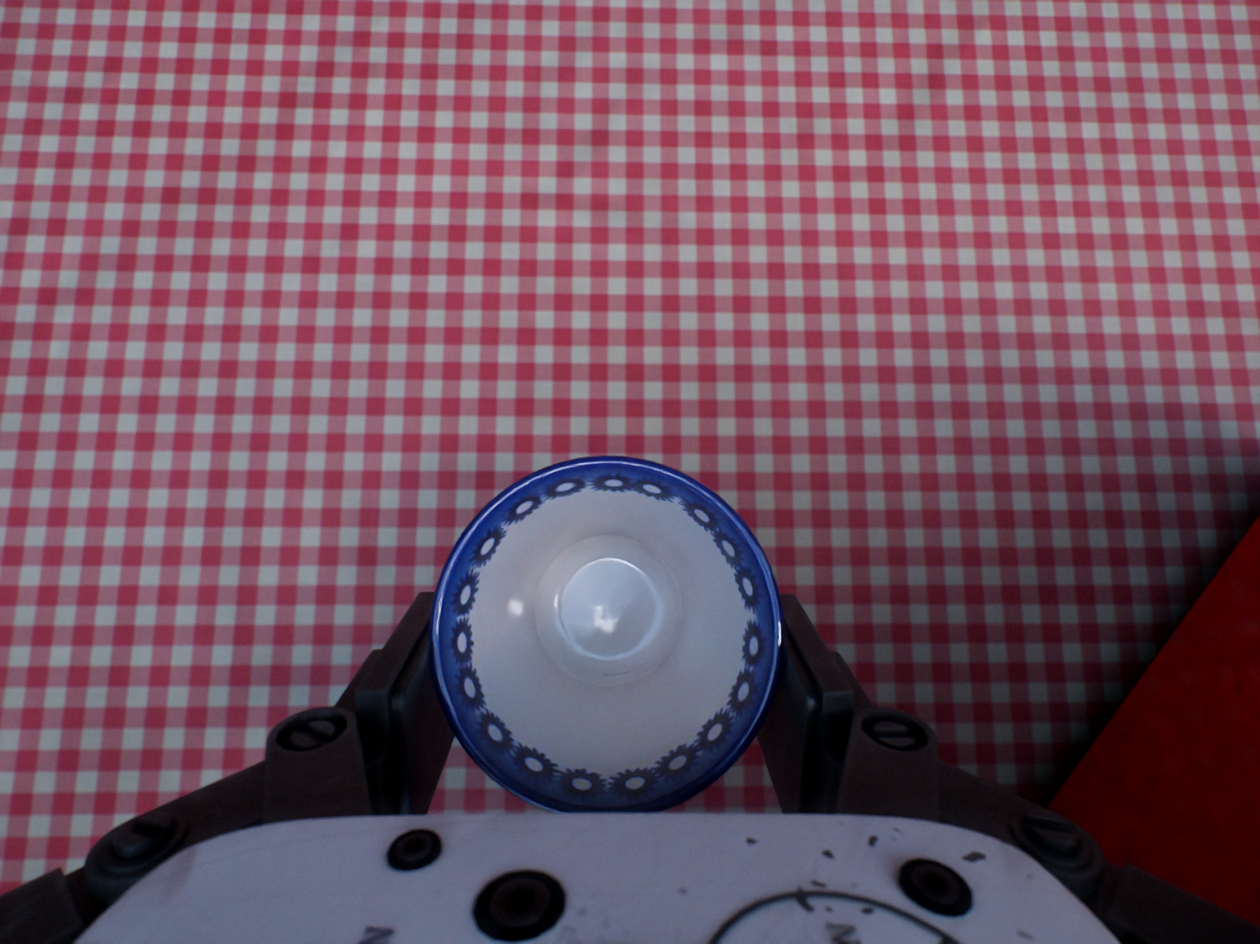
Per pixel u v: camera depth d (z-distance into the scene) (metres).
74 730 0.187
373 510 0.198
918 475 0.204
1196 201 0.220
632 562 0.193
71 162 0.212
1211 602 0.179
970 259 0.215
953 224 0.217
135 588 0.193
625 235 0.213
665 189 0.216
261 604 0.194
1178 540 0.204
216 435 0.200
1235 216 0.220
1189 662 0.171
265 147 0.214
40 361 0.202
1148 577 0.202
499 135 0.217
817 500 0.202
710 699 0.139
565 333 0.208
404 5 0.223
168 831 0.086
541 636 0.185
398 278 0.209
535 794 0.120
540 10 0.224
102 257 0.207
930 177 0.219
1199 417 0.209
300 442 0.201
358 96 0.218
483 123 0.217
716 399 0.206
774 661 0.124
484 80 0.220
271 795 0.087
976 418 0.207
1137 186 0.220
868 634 0.197
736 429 0.205
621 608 0.191
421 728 0.118
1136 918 0.080
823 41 0.225
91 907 0.081
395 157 0.215
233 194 0.212
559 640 0.189
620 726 0.150
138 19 0.219
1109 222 0.218
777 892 0.064
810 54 0.224
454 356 0.206
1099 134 0.223
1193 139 0.223
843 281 0.213
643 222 0.214
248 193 0.212
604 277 0.211
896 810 0.086
